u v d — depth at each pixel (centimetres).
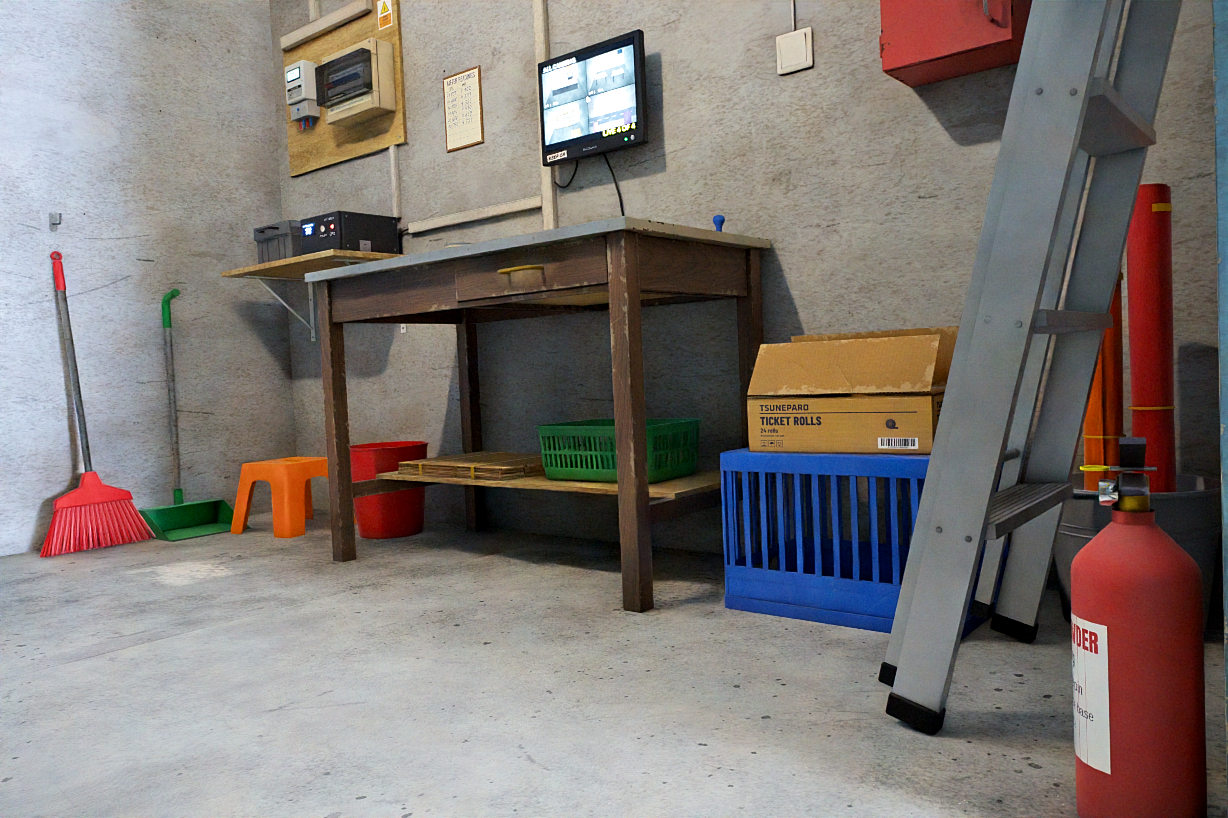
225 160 322.6
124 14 296.6
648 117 231.2
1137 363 147.8
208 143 317.9
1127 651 83.5
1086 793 87.9
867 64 194.2
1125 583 83.4
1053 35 102.0
